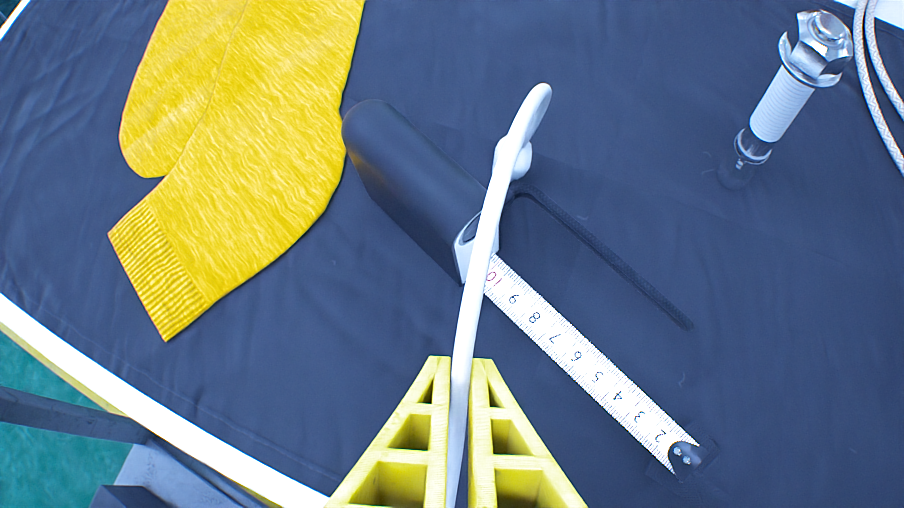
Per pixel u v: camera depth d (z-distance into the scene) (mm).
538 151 237
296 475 200
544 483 81
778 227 217
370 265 227
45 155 263
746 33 252
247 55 262
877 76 240
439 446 86
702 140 234
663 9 260
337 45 263
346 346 216
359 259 228
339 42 264
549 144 238
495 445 96
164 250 234
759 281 211
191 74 266
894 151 220
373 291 223
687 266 216
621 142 236
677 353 205
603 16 260
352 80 258
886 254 209
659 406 199
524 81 250
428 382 104
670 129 237
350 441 204
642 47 253
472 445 89
